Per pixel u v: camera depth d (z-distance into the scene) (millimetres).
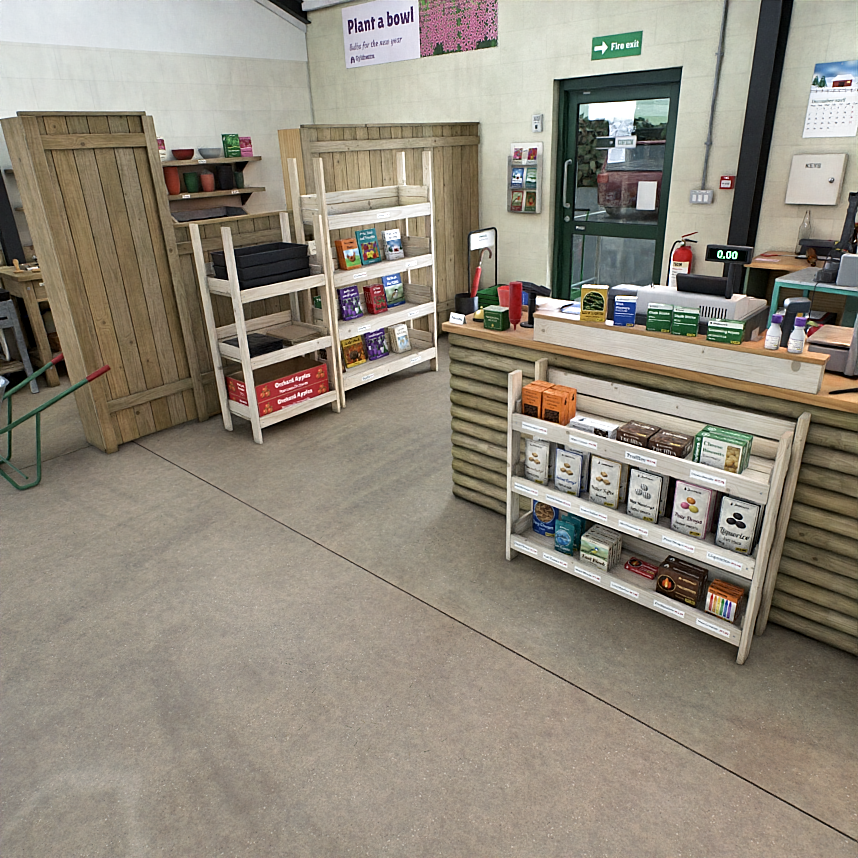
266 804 1862
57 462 3972
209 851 1743
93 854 1747
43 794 1916
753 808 1798
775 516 2074
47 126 3403
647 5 4634
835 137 4158
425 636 2467
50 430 4435
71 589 2811
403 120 6399
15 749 2065
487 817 1802
